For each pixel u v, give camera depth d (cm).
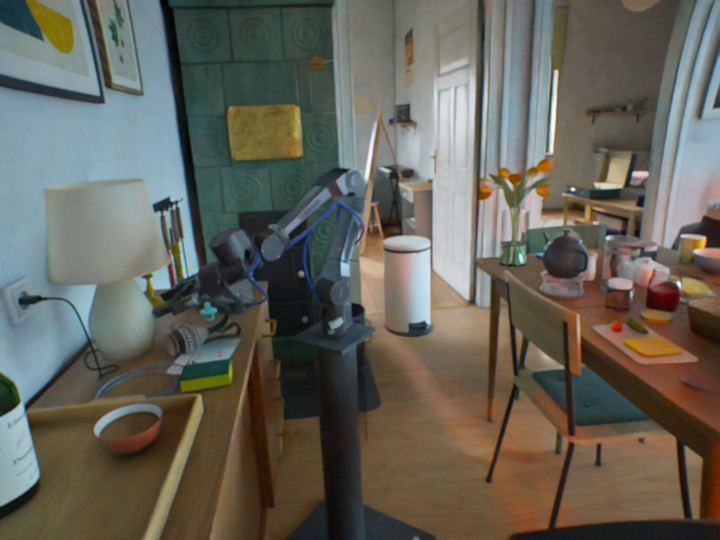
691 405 91.9
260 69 231.3
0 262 92.9
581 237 209.8
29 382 99.2
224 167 242.1
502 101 305.0
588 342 120.6
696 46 311.5
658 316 129.9
